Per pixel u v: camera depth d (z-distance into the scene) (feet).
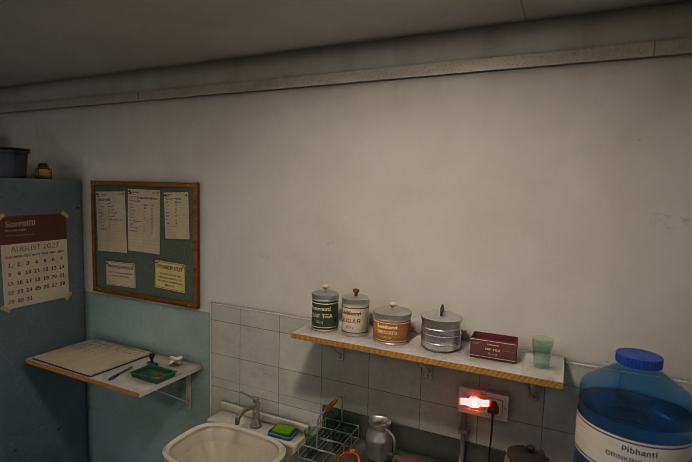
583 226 4.563
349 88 5.556
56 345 7.594
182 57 6.276
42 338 7.383
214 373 6.789
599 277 4.533
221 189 6.518
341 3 4.330
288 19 4.772
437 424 5.344
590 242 4.546
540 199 4.717
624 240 4.419
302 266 6.020
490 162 4.905
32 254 7.159
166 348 7.215
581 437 3.871
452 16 4.576
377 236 5.530
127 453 7.792
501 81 4.802
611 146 4.412
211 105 6.492
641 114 4.289
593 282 4.559
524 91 4.712
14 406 7.068
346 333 5.187
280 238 6.140
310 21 4.812
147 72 6.984
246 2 4.364
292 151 5.965
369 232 5.572
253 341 6.432
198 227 6.716
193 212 6.689
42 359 6.865
